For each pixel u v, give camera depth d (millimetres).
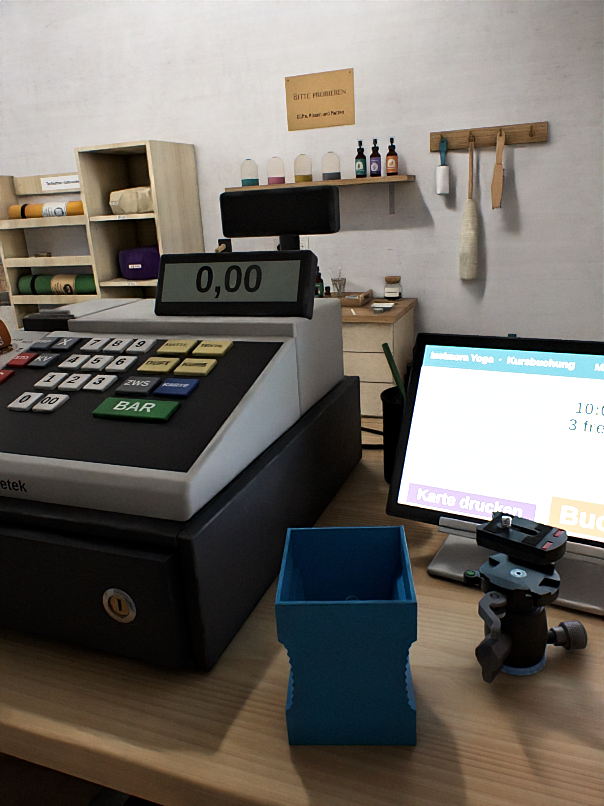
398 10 2431
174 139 2920
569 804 330
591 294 2500
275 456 523
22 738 405
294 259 603
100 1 2841
